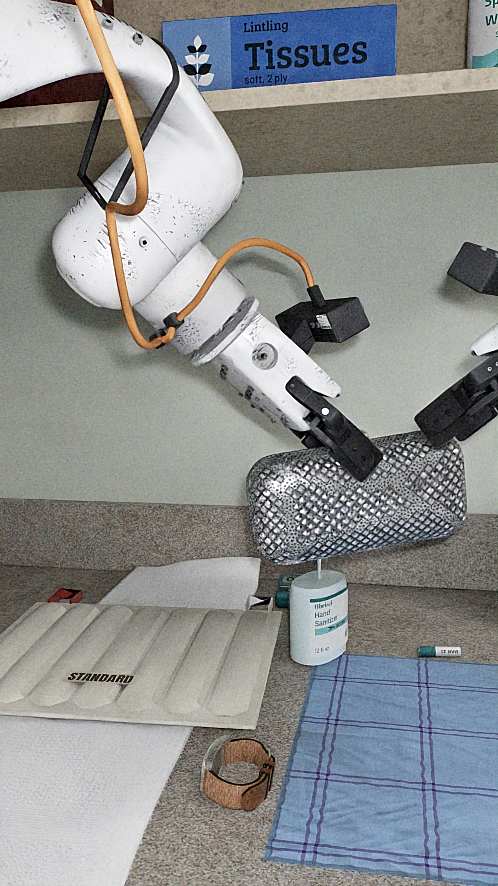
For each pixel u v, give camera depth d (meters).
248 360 0.568
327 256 0.955
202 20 0.708
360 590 0.976
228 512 1.020
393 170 0.921
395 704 0.681
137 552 1.058
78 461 1.076
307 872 0.476
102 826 0.507
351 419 0.985
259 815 0.532
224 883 0.468
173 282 0.551
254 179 0.957
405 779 0.569
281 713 0.671
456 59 0.876
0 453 1.099
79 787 0.553
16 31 0.358
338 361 0.975
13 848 0.489
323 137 0.758
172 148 0.460
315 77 0.703
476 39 0.746
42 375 1.064
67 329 1.044
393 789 0.557
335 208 0.942
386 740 0.622
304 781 0.569
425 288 0.937
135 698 0.643
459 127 0.728
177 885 0.467
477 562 0.962
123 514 1.053
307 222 0.952
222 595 0.941
